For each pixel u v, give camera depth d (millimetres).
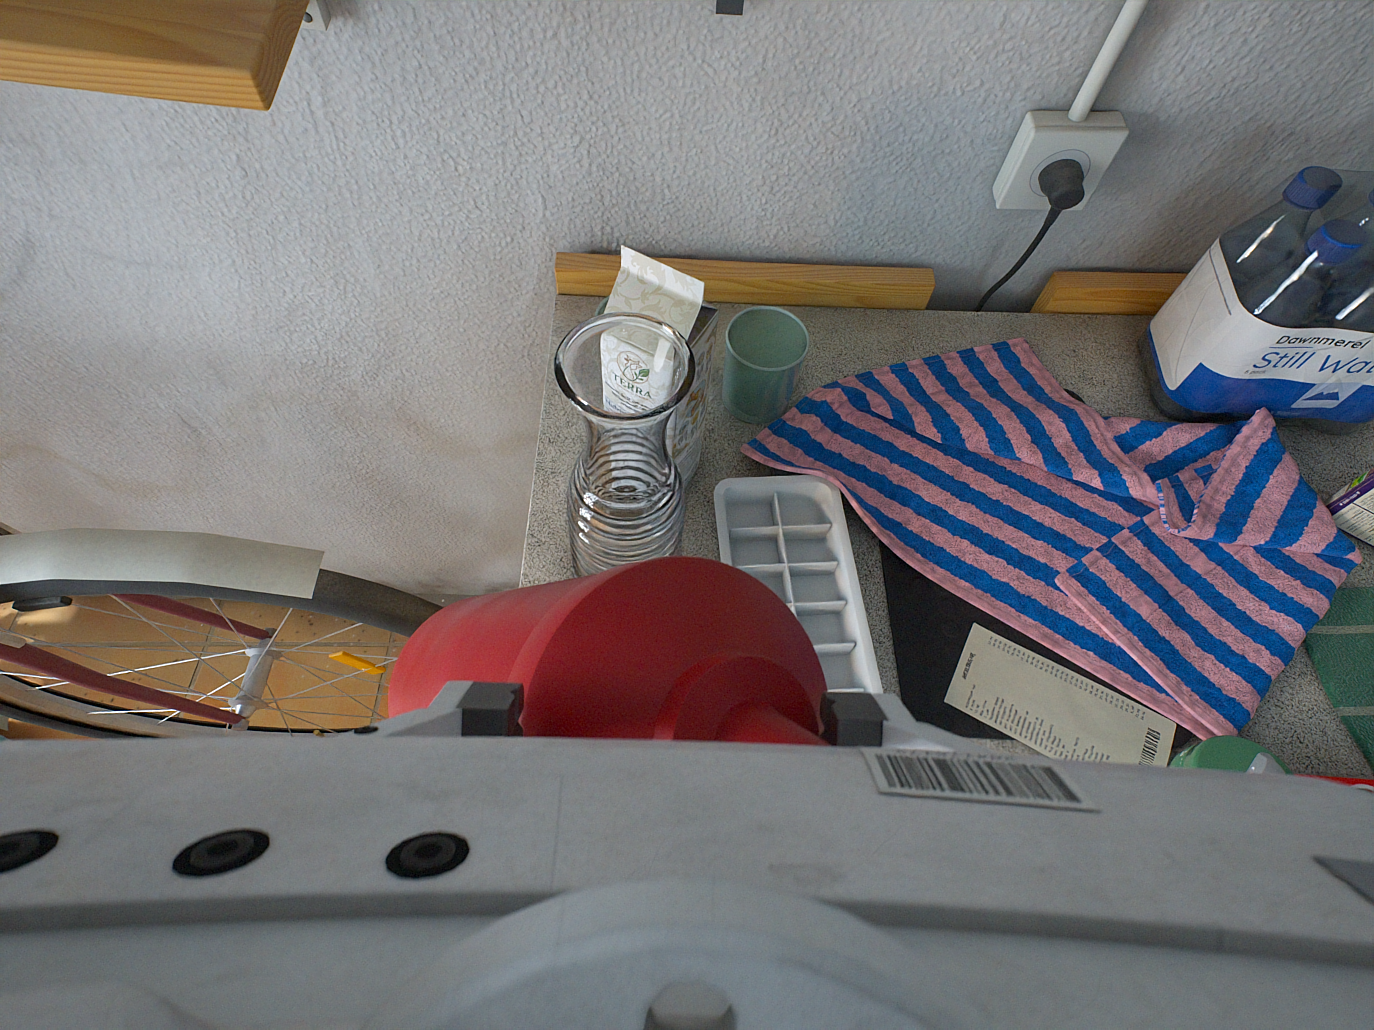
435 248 935
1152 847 101
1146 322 956
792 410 859
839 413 851
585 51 753
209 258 957
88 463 1304
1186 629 749
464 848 93
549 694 175
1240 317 777
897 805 106
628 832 97
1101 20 734
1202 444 849
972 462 833
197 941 83
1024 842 100
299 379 1130
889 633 739
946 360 906
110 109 813
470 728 155
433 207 891
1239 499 815
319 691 1587
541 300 1002
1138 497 813
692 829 98
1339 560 793
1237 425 866
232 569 817
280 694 1581
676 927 60
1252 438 836
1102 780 117
